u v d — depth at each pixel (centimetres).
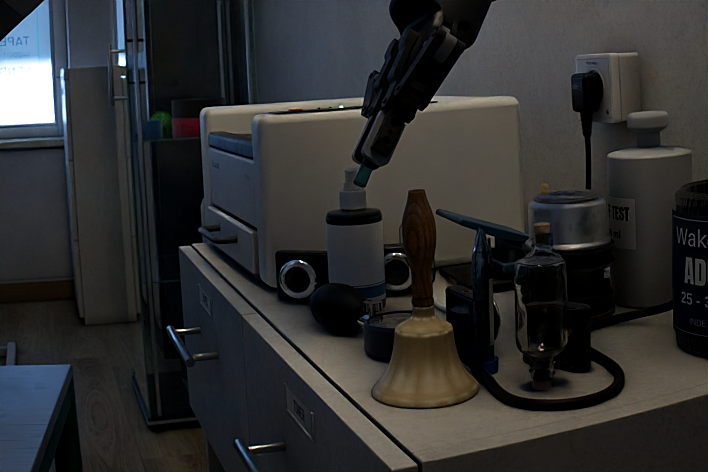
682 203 74.6
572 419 62.3
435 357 69.6
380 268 98.4
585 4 120.6
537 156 133.5
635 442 61.7
